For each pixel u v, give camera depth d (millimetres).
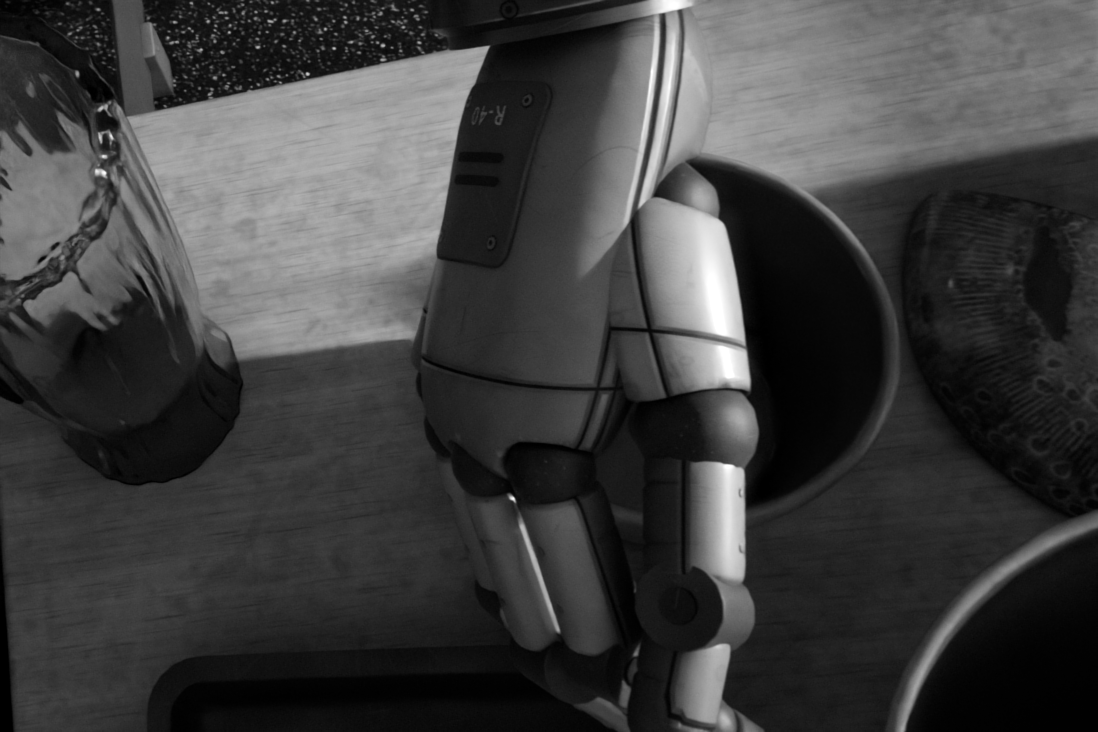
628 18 342
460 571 536
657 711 325
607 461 529
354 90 604
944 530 508
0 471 585
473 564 389
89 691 551
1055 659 430
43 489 579
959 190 525
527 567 361
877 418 431
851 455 429
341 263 582
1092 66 545
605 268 337
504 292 347
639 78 340
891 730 350
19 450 586
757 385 527
